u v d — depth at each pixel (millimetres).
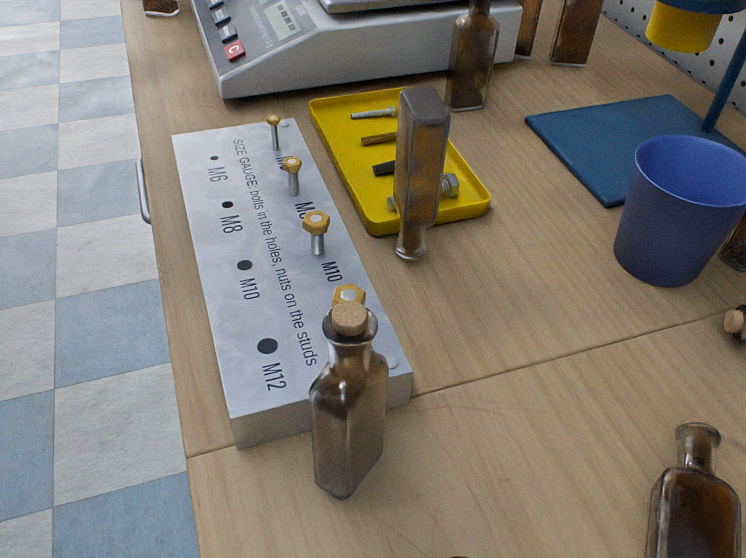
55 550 1208
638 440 391
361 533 344
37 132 2214
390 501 358
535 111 668
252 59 624
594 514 356
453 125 643
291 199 494
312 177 515
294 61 633
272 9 674
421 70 688
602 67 746
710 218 429
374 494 360
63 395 1455
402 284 480
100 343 1565
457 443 385
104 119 2288
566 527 350
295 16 650
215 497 356
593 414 403
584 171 580
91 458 1346
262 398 363
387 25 639
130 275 1735
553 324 456
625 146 612
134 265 1763
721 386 422
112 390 1469
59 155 2121
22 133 2207
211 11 719
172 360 423
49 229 1857
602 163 590
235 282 428
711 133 635
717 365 435
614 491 366
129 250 1805
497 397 410
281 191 500
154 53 732
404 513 353
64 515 1257
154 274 1741
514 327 453
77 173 2054
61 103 2356
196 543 1227
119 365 1520
